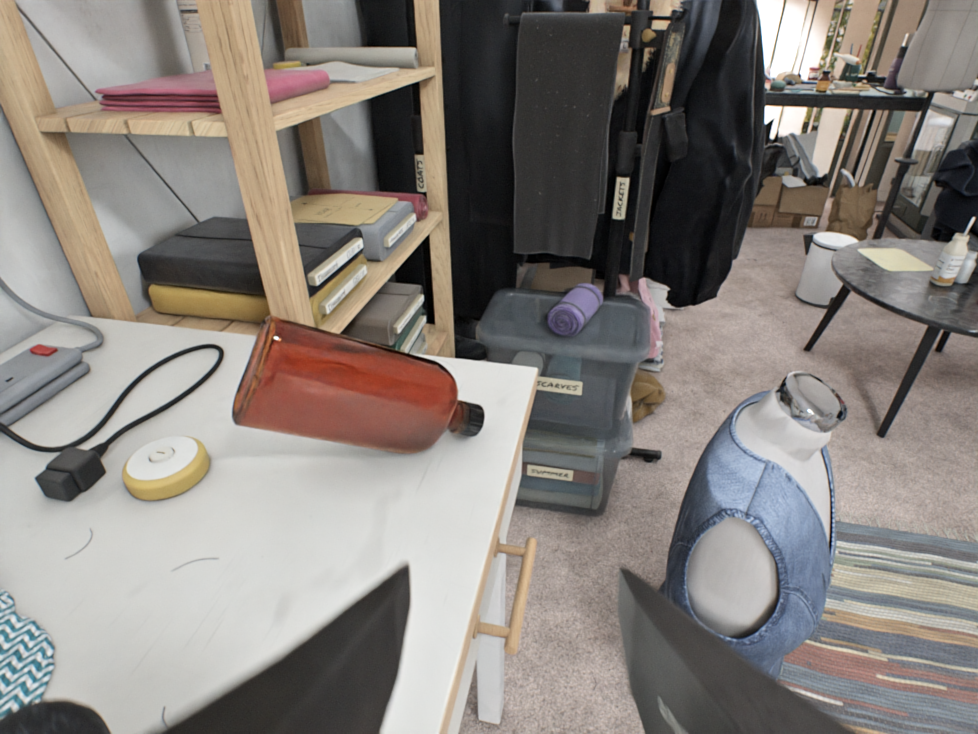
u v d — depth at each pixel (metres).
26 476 0.496
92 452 0.483
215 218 0.953
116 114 0.652
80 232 0.719
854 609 1.190
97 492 0.480
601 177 1.226
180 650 0.361
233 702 0.071
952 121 2.705
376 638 0.095
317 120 1.256
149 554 0.425
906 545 1.331
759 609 0.777
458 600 0.391
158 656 0.357
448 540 0.435
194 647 0.363
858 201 2.895
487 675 0.916
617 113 1.263
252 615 0.382
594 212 1.238
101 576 0.408
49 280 0.746
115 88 0.672
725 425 0.831
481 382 0.617
